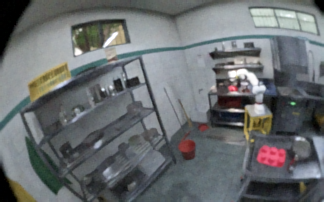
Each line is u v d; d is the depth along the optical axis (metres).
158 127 2.242
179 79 2.692
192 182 1.478
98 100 1.060
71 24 0.736
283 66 1.066
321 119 0.818
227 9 1.579
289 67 0.988
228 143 1.991
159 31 2.062
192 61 2.824
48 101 0.733
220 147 1.972
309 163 0.293
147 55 1.901
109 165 1.136
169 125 2.498
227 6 1.529
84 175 1.083
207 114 2.817
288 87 1.495
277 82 1.658
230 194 1.086
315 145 0.331
